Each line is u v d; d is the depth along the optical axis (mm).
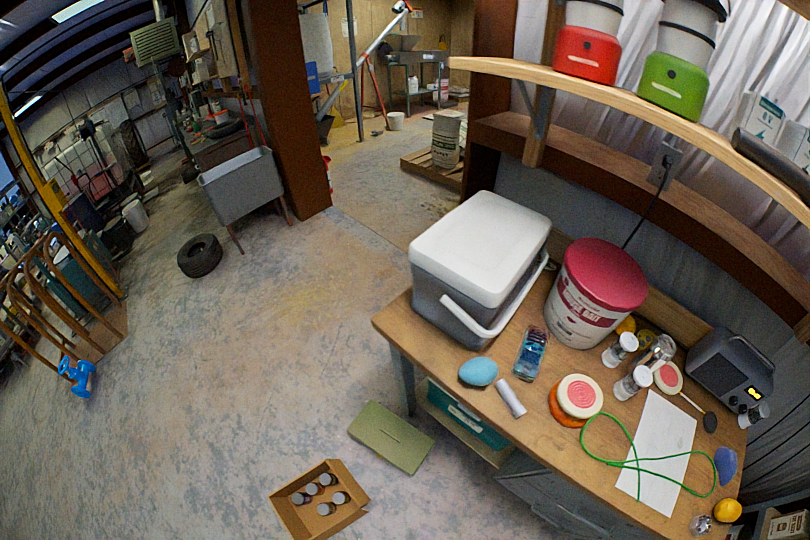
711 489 273
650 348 449
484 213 583
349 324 1680
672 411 430
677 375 477
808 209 105
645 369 431
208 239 2000
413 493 1029
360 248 2158
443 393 976
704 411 407
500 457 990
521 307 663
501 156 940
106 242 2320
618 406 467
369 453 1161
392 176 2977
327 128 3632
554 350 576
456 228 547
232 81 2500
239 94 1751
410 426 1112
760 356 303
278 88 1583
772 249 360
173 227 2531
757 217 377
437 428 1250
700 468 318
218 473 996
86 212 1924
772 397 415
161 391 1259
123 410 1101
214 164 1922
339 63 3905
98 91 3528
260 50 1311
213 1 1269
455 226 551
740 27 171
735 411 359
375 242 2204
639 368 434
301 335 1620
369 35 3906
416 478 1079
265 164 1883
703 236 411
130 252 2262
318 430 1229
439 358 576
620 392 469
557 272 742
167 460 971
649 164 593
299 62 1566
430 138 3830
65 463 650
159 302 1766
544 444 436
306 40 2441
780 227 319
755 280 330
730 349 362
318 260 2073
